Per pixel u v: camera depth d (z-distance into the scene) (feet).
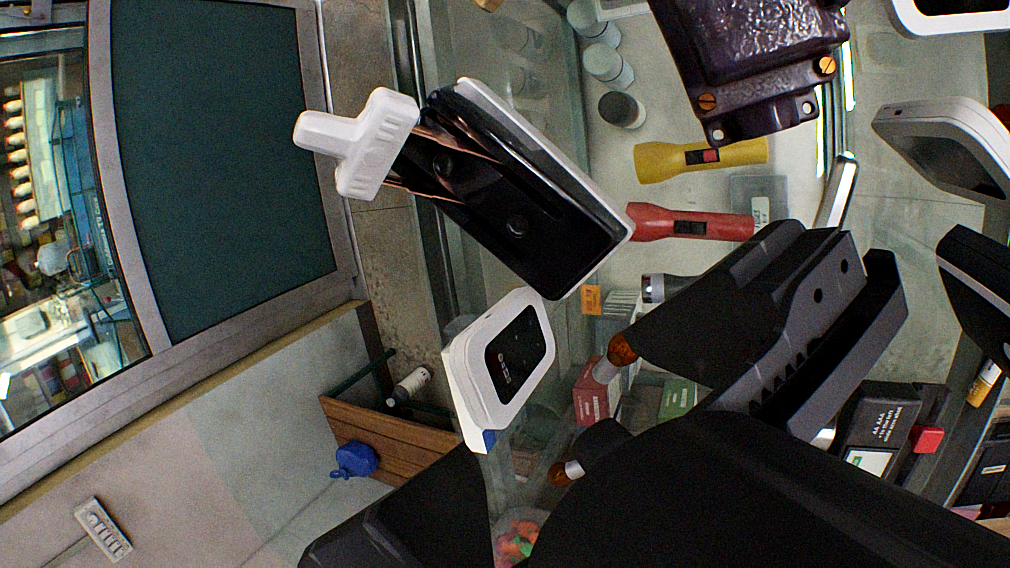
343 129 0.518
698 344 0.369
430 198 0.755
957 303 0.479
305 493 4.545
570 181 0.720
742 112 0.543
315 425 4.770
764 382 0.233
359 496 4.728
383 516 0.252
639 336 0.470
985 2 0.274
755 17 0.360
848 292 0.244
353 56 4.363
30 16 1.333
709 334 0.344
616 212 0.748
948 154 0.333
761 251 0.278
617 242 0.704
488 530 0.382
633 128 2.136
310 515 4.391
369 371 5.368
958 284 0.448
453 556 0.295
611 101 1.695
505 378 0.759
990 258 0.359
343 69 4.494
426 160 0.718
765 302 0.252
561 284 0.764
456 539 0.318
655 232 1.455
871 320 0.227
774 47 0.365
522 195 0.700
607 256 0.781
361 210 5.165
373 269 5.447
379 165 0.580
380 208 5.005
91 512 2.034
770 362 0.233
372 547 0.244
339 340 5.165
